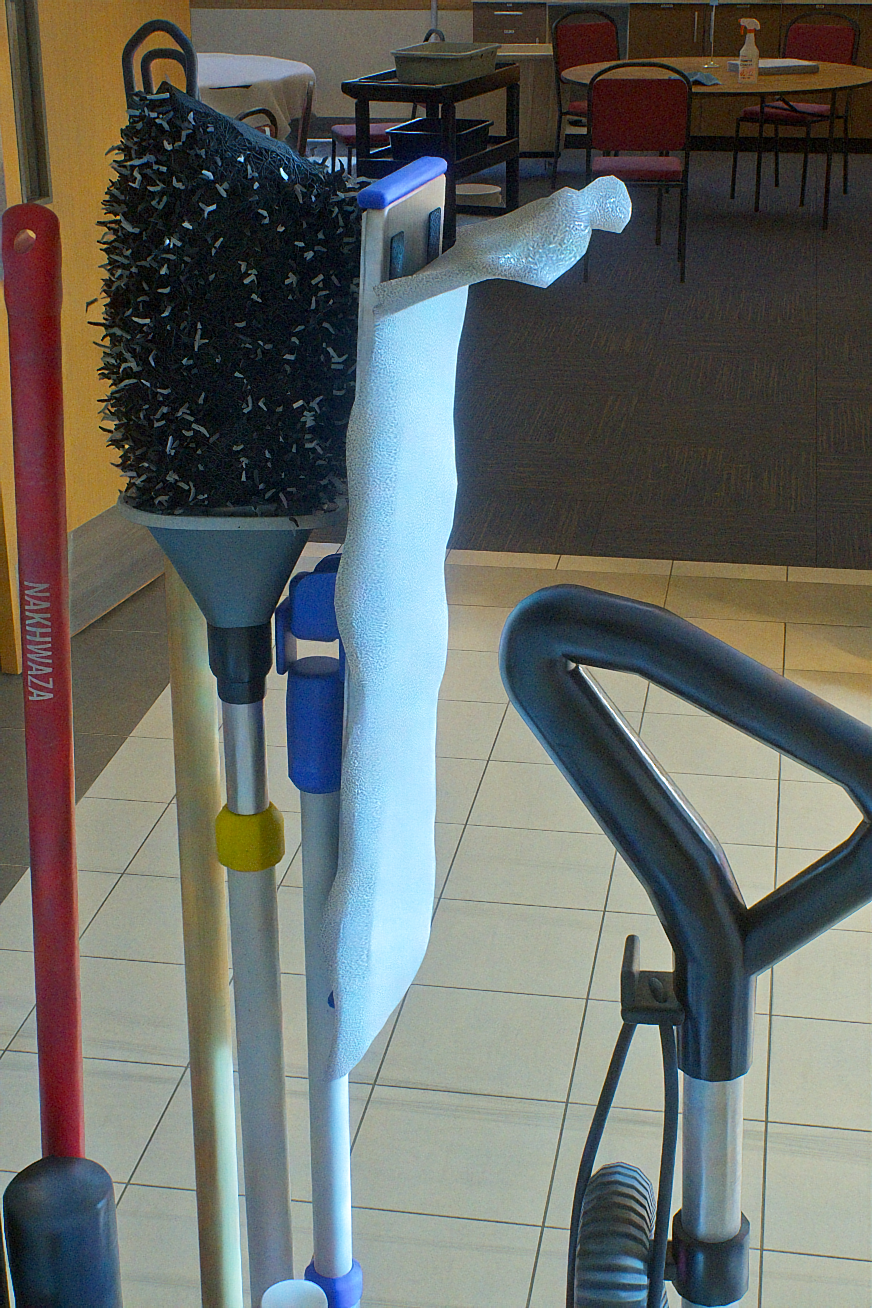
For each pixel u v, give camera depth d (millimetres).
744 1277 1003
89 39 4686
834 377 7301
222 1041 1125
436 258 940
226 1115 1142
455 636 4971
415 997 3430
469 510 5896
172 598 1035
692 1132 973
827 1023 3347
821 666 4776
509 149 9057
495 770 4258
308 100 7724
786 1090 3170
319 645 4922
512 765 4280
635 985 944
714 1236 990
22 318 942
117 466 944
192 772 1066
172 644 1045
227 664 992
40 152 4567
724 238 9807
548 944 3590
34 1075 3222
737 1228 996
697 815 921
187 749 1062
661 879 915
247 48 13253
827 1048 3278
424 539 971
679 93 8532
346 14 13065
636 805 904
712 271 9075
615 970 3506
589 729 896
